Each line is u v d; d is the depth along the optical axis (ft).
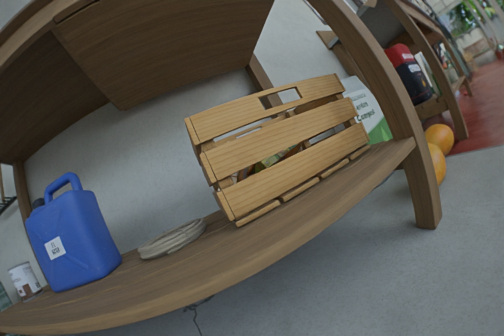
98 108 2.019
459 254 0.514
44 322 0.270
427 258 0.700
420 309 0.454
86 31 0.693
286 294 1.182
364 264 1.057
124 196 2.003
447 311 0.320
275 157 1.374
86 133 1.939
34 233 0.716
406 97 0.877
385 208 1.576
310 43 3.055
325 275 1.187
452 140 1.405
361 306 0.730
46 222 0.779
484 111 1.459
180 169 2.225
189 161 2.265
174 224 2.119
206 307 1.367
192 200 2.213
